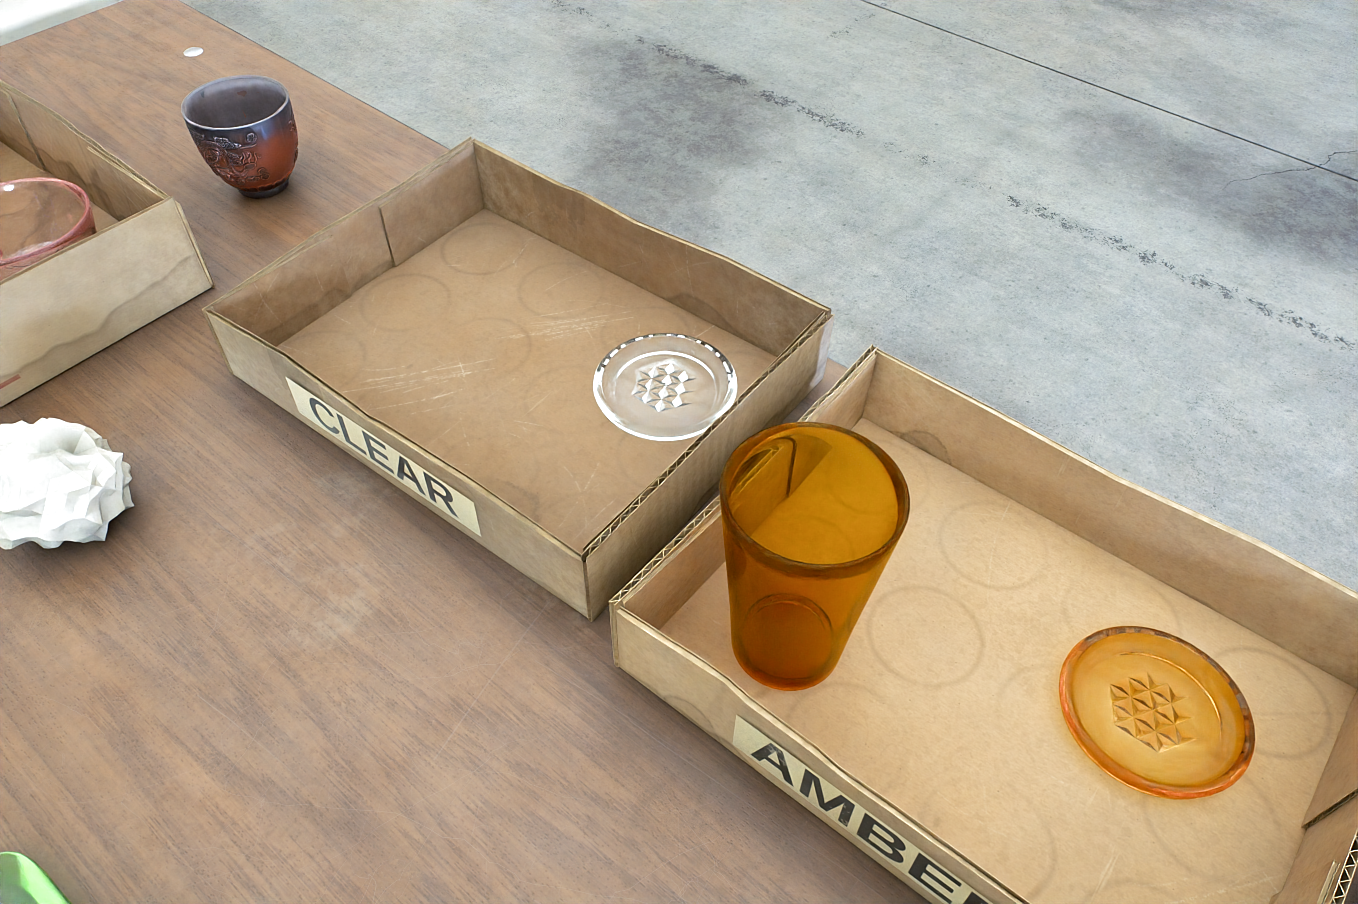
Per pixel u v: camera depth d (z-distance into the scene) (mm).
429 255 720
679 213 1998
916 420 593
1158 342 1770
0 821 457
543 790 470
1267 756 481
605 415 621
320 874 444
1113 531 547
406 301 688
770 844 455
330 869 445
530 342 663
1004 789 469
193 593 538
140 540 560
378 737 486
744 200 2029
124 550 555
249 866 446
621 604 472
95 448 541
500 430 611
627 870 447
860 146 2162
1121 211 2021
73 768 474
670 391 635
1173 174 2108
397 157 807
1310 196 2062
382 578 545
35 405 625
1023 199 2043
